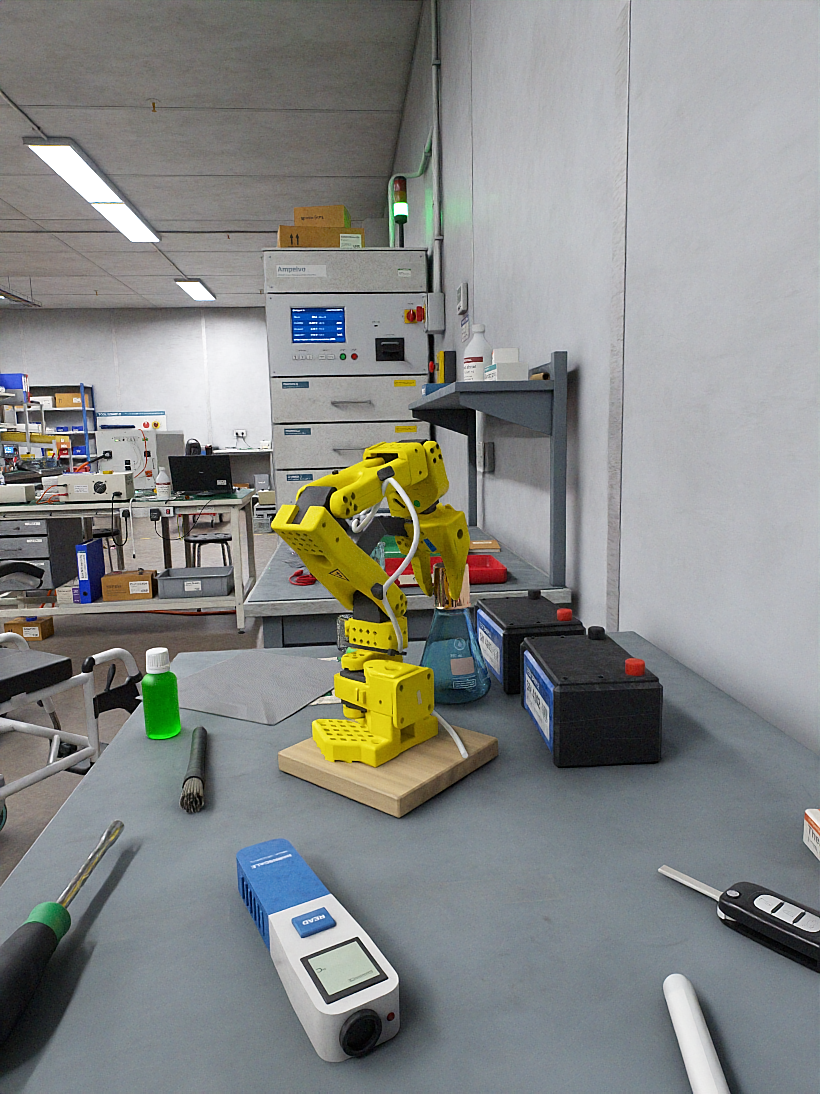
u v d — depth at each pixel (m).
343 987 0.357
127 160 5.151
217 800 0.597
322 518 0.584
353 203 6.221
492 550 1.807
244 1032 0.364
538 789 0.603
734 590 0.830
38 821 2.112
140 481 4.781
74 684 1.740
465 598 0.791
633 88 1.056
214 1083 0.335
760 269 0.756
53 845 0.536
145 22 3.455
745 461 0.797
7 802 2.228
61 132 4.660
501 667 0.833
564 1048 0.350
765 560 0.766
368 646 0.660
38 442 8.266
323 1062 0.345
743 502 0.804
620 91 1.097
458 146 2.546
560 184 1.414
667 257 0.968
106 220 6.530
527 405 1.343
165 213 6.376
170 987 0.395
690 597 0.938
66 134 4.692
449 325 2.906
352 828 0.550
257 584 1.489
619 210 1.118
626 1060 0.342
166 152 5.024
